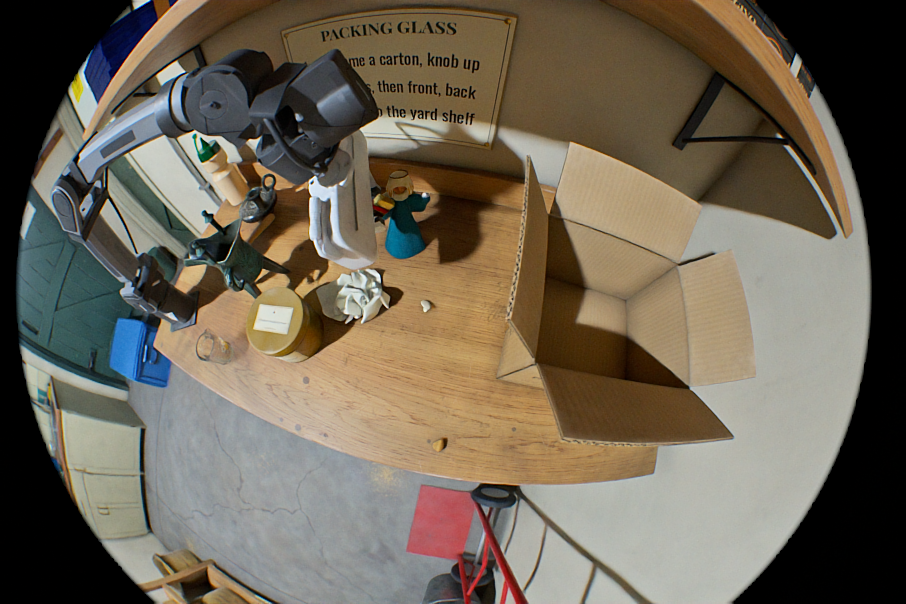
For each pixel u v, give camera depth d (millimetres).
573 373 209
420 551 778
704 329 216
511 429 326
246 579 484
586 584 255
